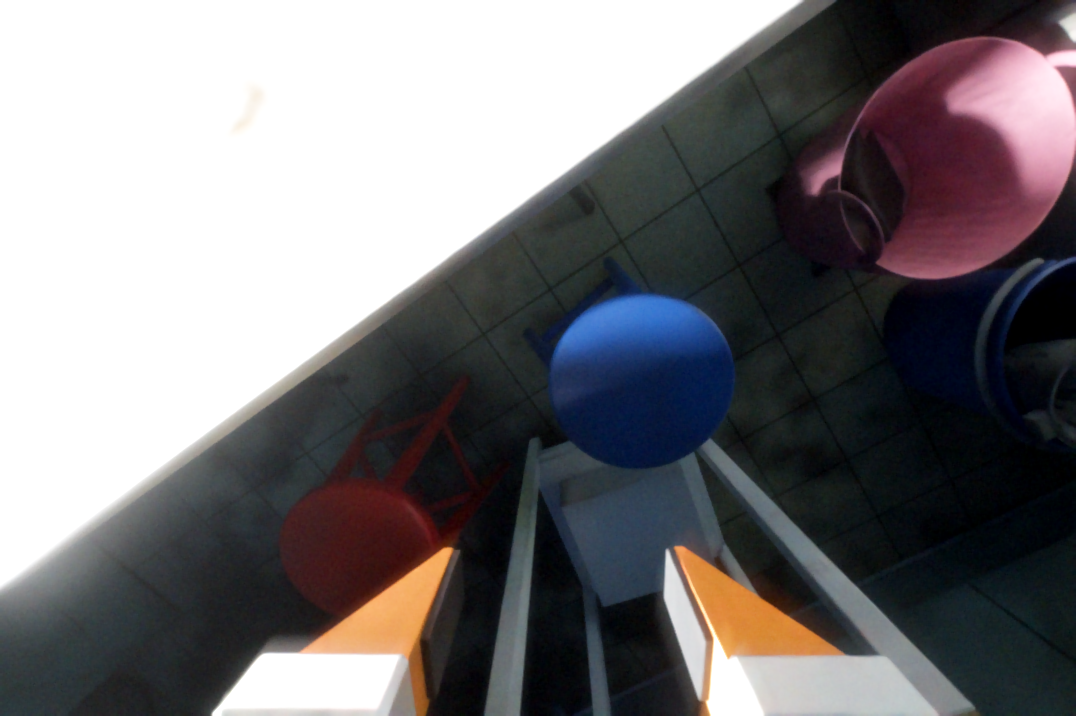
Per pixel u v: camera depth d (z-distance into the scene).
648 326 0.479
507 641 0.419
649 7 0.150
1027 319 0.809
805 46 0.776
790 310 0.896
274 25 0.155
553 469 0.844
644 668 1.148
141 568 1.121
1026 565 0.839
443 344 0.940
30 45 0.160
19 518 0.214
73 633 0.956
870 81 0.786
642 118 0.161
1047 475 0.970
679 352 0.486
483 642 1.144
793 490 1.000
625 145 0.188
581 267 0.888
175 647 1.185
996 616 0.798
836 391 0.937
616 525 0.757
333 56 0.157
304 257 0.176
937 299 0.771
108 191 0.172
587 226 0.867
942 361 0.763
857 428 0.957
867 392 0.935
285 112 0.163
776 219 0.852
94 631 0.987
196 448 0.223
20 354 0.191
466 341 0.936
